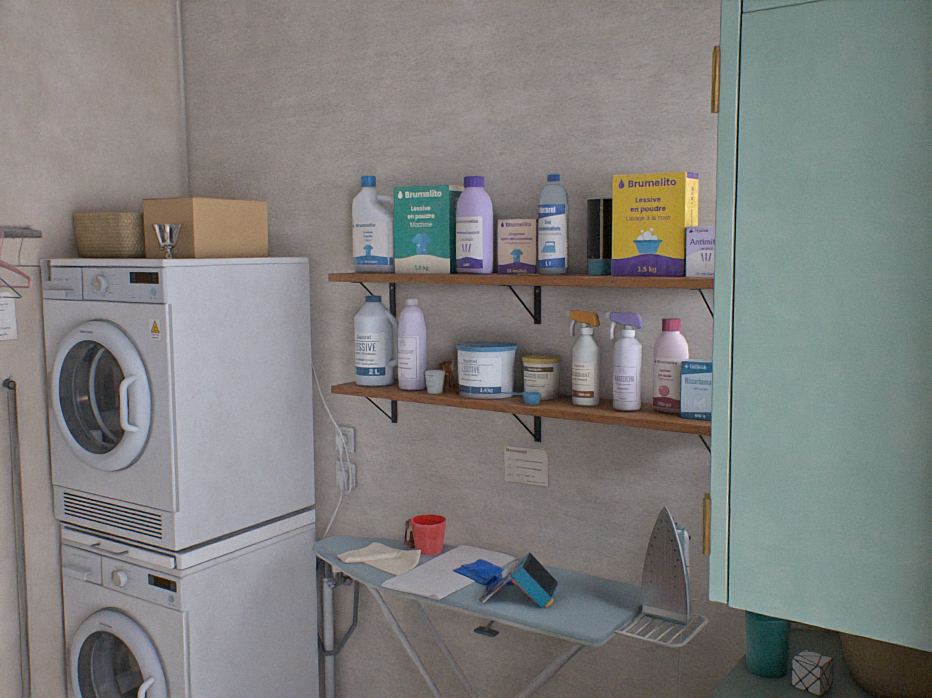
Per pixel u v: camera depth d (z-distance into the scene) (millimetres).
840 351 883
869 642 1760
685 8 2305
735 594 963
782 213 902
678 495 2429
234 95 3240
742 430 943
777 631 1872
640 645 2532
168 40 3332
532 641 2732
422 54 2770
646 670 2528
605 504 2553
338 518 3138
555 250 2433
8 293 2896
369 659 3113
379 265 2732
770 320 917
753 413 935
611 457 2530
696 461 2392
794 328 905
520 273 2527
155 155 3309
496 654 2811
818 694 1814
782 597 936
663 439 2439
